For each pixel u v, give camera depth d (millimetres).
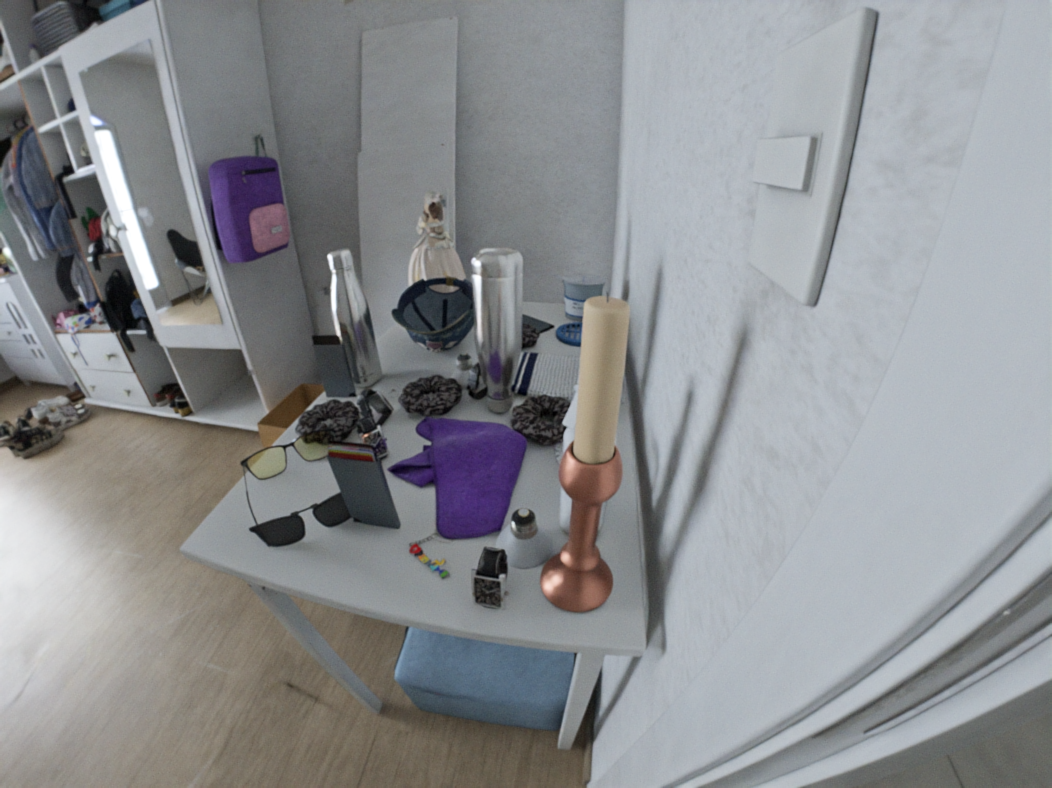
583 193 1455
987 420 60
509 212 1532
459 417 634
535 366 759
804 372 158
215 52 1014
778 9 152
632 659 464
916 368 81
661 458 459
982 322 61
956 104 68
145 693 727
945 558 66
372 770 682
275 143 1427
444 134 1308
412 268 926
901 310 97
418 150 1327
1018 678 67
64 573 974
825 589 110
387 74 1235
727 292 264
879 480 93
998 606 57
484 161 1433
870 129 103
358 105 1345
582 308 951
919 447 79
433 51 1188
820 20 119
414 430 604
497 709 700
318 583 369
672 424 418
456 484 493
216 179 1069
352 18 1157
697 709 196
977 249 61
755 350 214
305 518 445
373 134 1330
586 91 1247
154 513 1272
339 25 1172
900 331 98
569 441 375
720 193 273
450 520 449
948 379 71
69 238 1282
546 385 699
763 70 180
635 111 822
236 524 425
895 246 98
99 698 686
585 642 328
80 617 858
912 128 85
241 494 470
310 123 1393
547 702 670
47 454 1517
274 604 492
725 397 262
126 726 650
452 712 759
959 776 550
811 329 153
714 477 270
